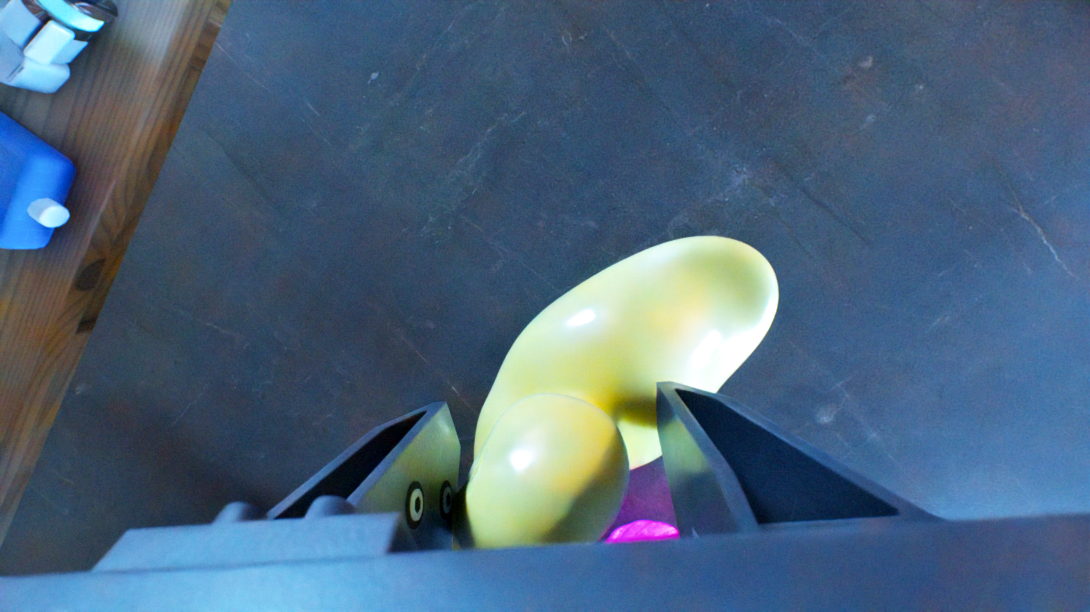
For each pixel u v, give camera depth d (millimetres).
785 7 265
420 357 327
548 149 296
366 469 82
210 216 338
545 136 295
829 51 265
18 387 428
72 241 399
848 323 282
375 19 301
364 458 81
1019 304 267
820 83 268
